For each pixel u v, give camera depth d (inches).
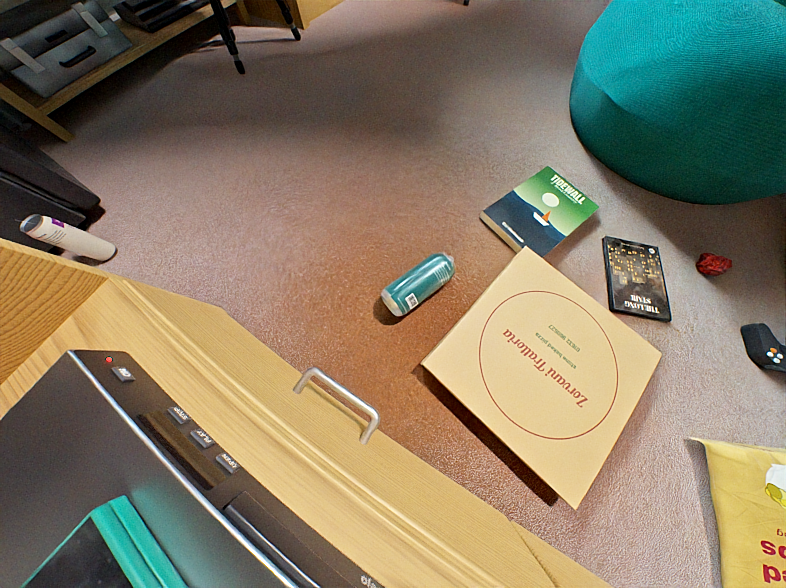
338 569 4.61
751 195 16.75
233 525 4.19
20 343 6.53
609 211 20.69
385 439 10.78
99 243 18.23
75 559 3.49
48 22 20.57
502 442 14.37
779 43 11.45
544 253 18.26
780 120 12.55
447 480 10.30
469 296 17.99
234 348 9.59
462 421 15.01
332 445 7.27
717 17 12.56
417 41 31.17
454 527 6.75
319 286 18.37
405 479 8.01
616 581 11.84
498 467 14.04
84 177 23.15
